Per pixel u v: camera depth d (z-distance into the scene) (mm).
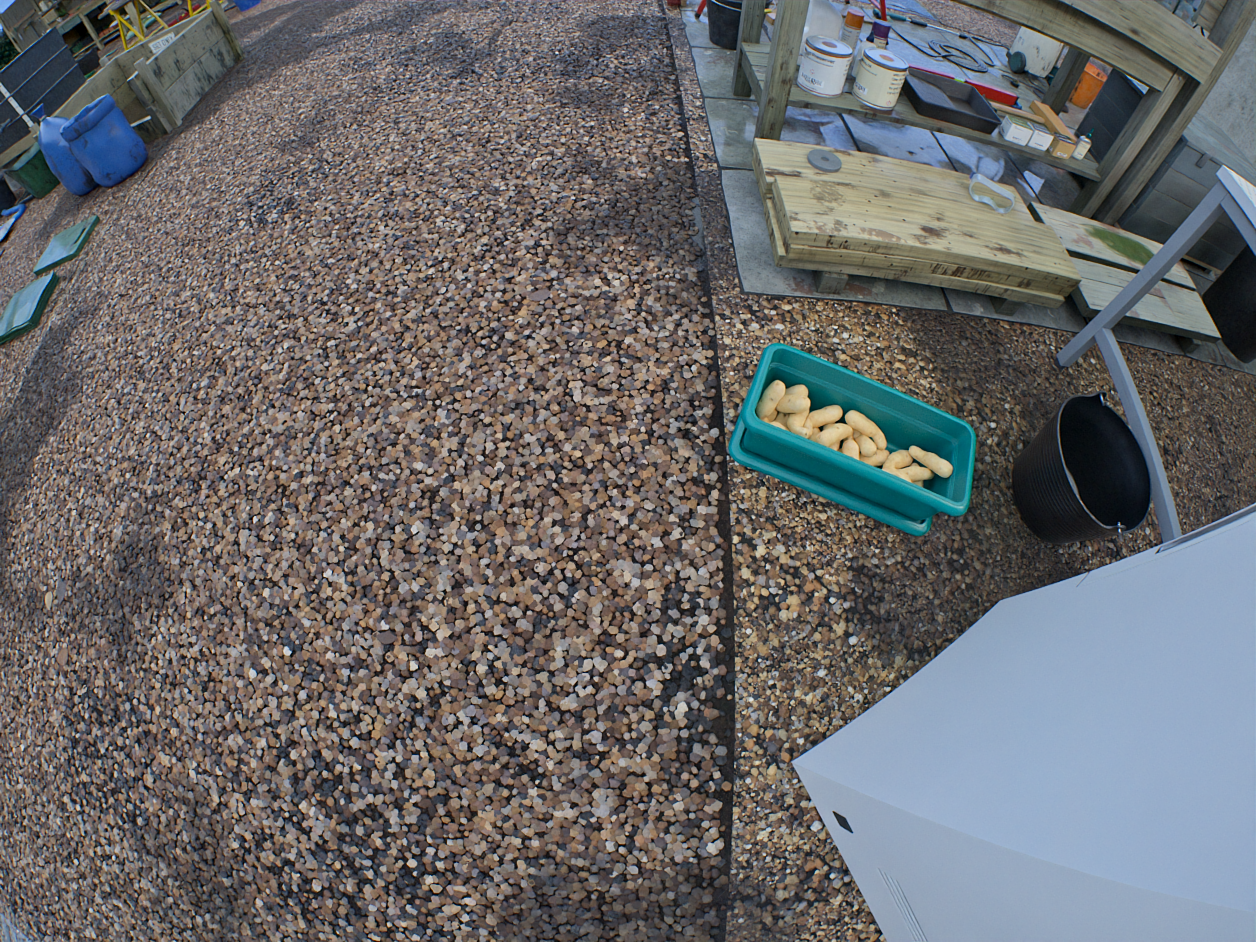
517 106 1702
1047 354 1167
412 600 1004
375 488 1101
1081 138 1159
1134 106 1054
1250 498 915
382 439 1149
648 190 1447
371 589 1011
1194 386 1101
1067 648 502
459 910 747
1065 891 202
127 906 681
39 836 724
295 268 1413
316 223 1496
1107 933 155
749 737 866
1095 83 1688
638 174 1481
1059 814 258
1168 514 740
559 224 1397
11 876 642
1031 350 1174
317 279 1384
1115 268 1168
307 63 2175
